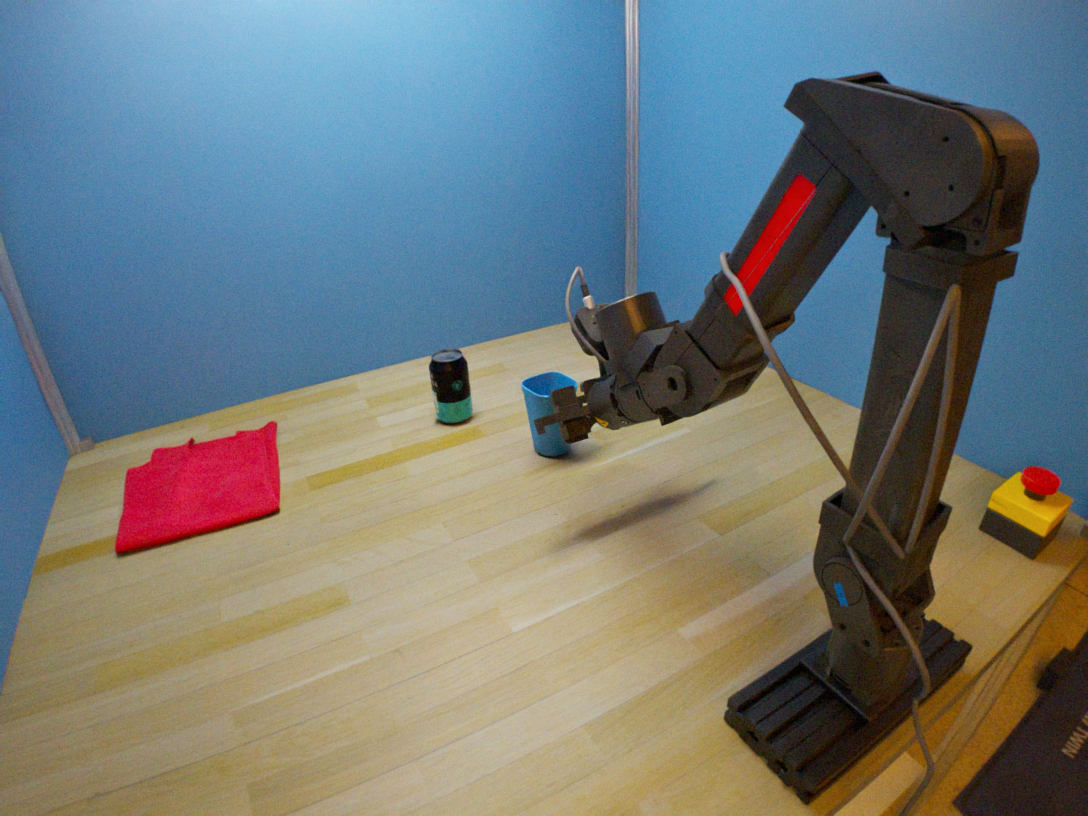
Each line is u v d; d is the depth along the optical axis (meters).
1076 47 0.479
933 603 0.520
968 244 0.261
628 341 0.528
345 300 1.006
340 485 0.756
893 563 0.340
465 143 0.995
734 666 0.483
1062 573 0.529
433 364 0.844
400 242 1.012
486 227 1.079
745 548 0.613
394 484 0.753
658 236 1.170
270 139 0.846
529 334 1.200
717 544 0.622
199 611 0.563
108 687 0.475
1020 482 0.587
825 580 0.387
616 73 1.074
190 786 0.397
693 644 0.508
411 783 0.405
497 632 0.533
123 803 0.379
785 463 0.747
